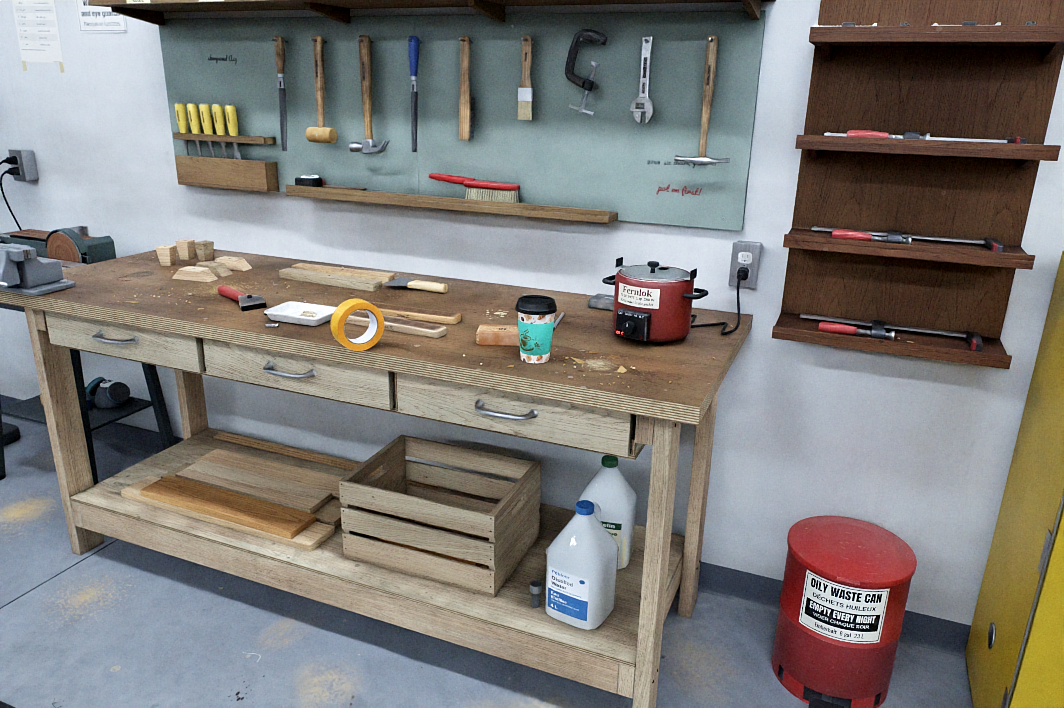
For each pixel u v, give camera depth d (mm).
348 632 2188
